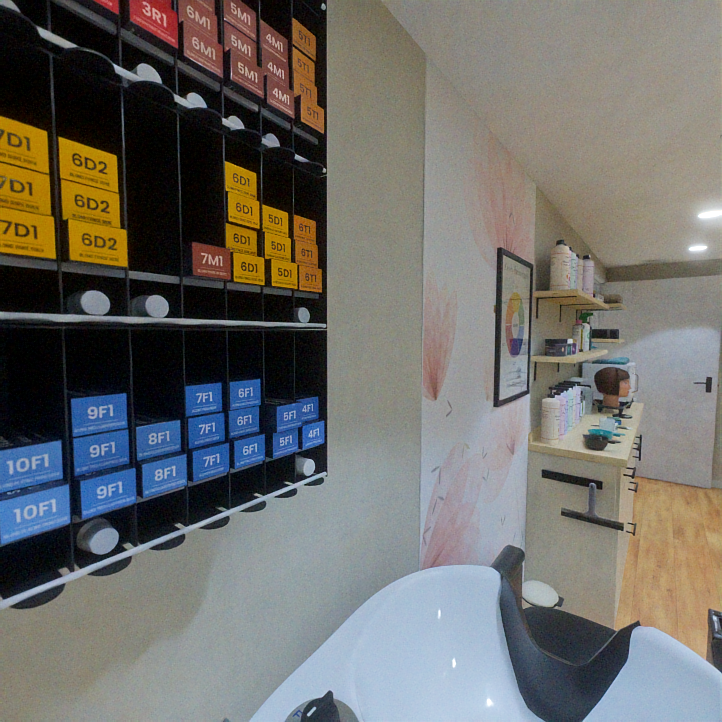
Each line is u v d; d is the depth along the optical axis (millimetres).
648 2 858
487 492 1529
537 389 2087
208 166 395
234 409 403
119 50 305
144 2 310
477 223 1337
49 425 312
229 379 416
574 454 1845
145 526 368
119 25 305
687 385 3789
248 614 642
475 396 1388
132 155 398
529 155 1590
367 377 875
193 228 418
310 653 764
